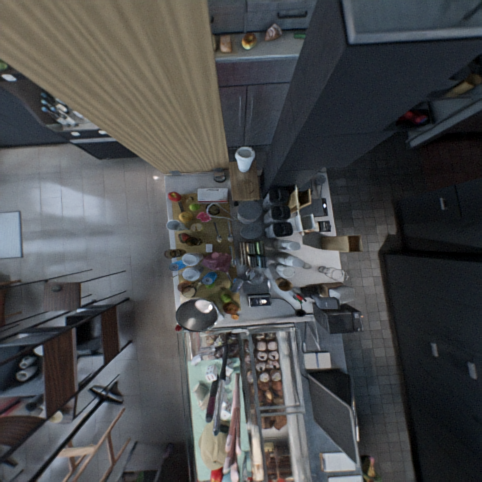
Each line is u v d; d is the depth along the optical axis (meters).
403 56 0.190
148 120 0.412
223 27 0.806
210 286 0.734
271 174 0.570
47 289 1.202
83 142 1.381
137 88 0.318
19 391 0.963
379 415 1.572
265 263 0.586
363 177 1.720
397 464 1.544
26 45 0.236
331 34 0.196
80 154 1.735
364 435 1.560
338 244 0.665
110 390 1.542
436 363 1.236
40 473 1.036
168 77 0.300
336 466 0.804
